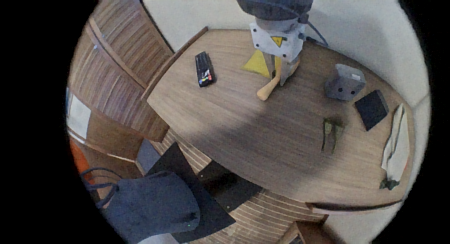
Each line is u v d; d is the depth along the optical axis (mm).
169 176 251
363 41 199
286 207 655
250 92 279
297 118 232
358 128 189
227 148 227
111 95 417
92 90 212
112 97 430
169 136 1103
